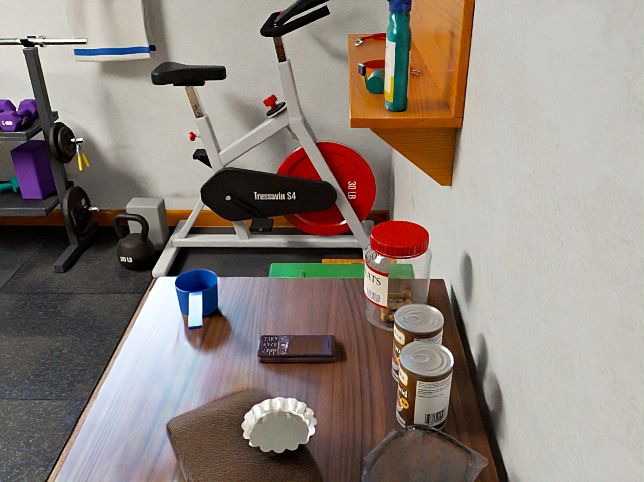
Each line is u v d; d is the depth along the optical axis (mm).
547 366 659
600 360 523
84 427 883
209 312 1124
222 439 804
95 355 2116
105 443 856
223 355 1024
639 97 456
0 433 1801
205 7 2521
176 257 2719
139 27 2490
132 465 821
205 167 2863
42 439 1778
